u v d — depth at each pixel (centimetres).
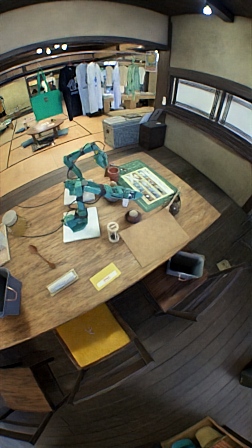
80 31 65.1
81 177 79.8
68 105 142.2
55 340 91.9
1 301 48.6
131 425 44.5
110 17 56.0
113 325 69.3
